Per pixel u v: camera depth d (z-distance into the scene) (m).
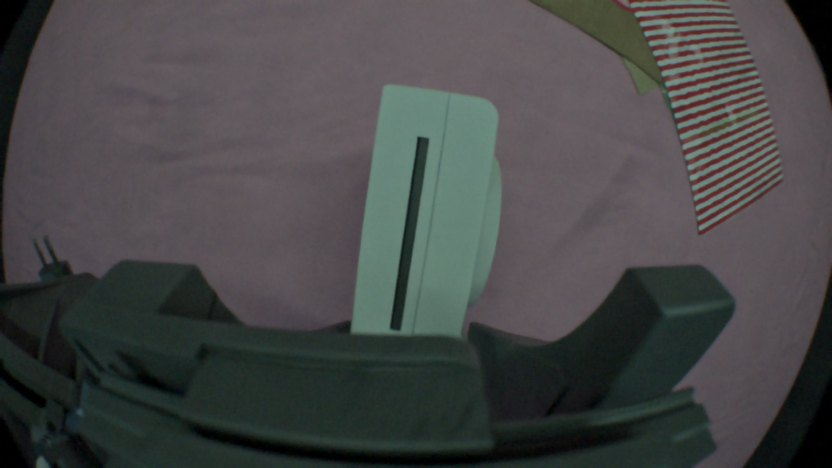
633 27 0.200
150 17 0.218
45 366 0.067
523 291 0.239
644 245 0.229
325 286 0.245
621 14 0.199
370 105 0.225
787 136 0.199
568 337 0.057
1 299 0.060
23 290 0.075
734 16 0.185
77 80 0.230
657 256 0.230
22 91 0.233
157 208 0.244
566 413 0.055
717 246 0.225
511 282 0.238
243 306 0.252
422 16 0.213
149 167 0.239
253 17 0.218
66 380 0.074
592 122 0.218
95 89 0.231
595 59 0.211
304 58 0.222
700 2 0.185
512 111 0.221
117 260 0.255
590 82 0.214
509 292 0.239
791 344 0.233
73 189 0.248
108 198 0.246
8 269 0.281
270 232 0.242
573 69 0.213
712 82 0.200
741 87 0.198
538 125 0.221
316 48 0.220
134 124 0.234
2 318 0.057
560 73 0.214
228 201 0.240
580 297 0.238
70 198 0.249
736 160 0.211
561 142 0.222
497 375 0.099
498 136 0.224
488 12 0.210
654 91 0.210
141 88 0.229
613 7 0.199
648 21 0.195
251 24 0.219
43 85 0.231
